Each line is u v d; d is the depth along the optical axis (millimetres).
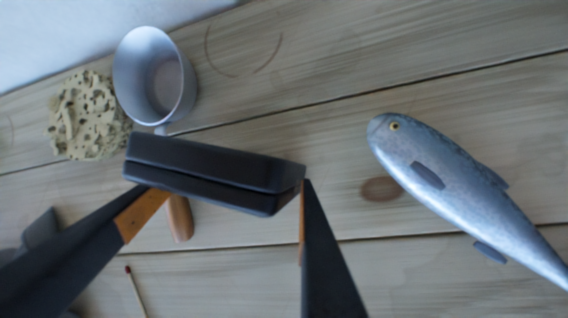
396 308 143
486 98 139
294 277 162
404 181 131
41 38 208
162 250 193
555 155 127
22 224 246
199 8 204
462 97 142
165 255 193
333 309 56
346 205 156
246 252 173
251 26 188
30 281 60
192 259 185
